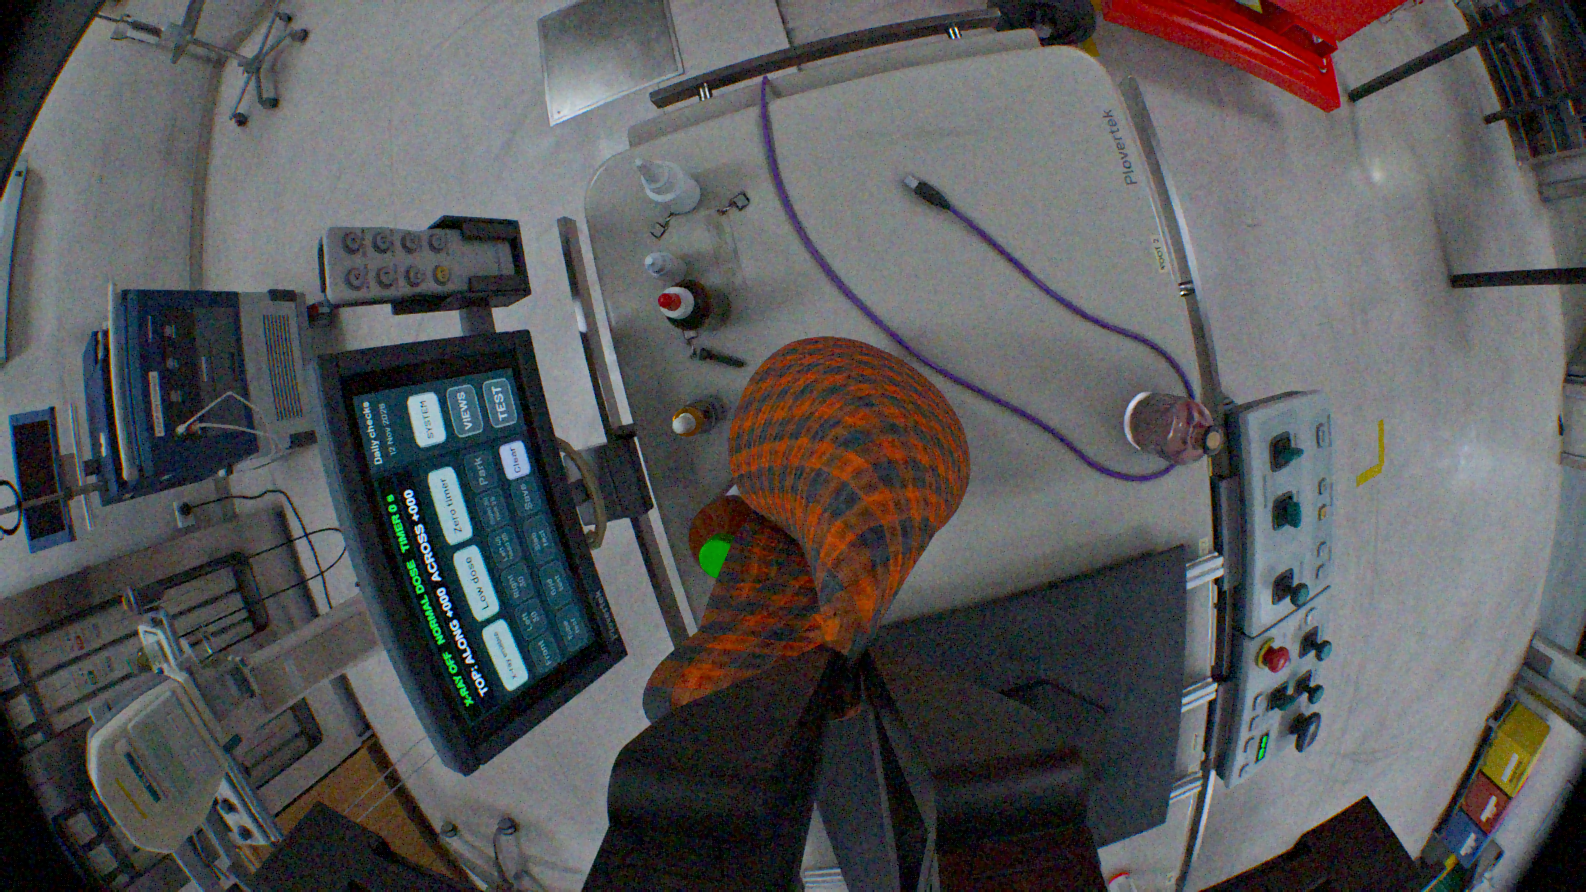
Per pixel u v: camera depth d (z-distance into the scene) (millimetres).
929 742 68
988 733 68
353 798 1289
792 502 222
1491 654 1016
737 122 469
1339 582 1164
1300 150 1087
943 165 455
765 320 481
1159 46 1119
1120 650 445
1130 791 454
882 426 224
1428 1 844
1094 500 464
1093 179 441
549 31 1278
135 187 1029
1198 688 450
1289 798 1221
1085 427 460
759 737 72
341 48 1362
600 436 1348
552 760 1465
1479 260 971
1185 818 476
